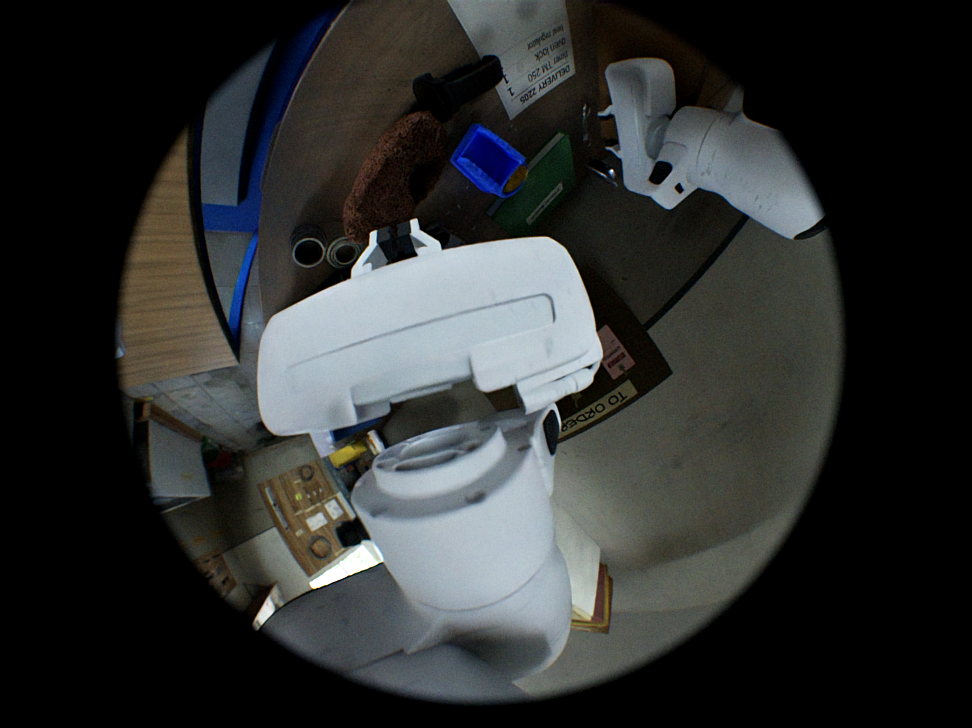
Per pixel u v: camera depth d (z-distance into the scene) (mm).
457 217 243
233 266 335
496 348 69
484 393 531
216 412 519
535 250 85
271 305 136
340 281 174
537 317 77
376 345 69
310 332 64
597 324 350
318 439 426
